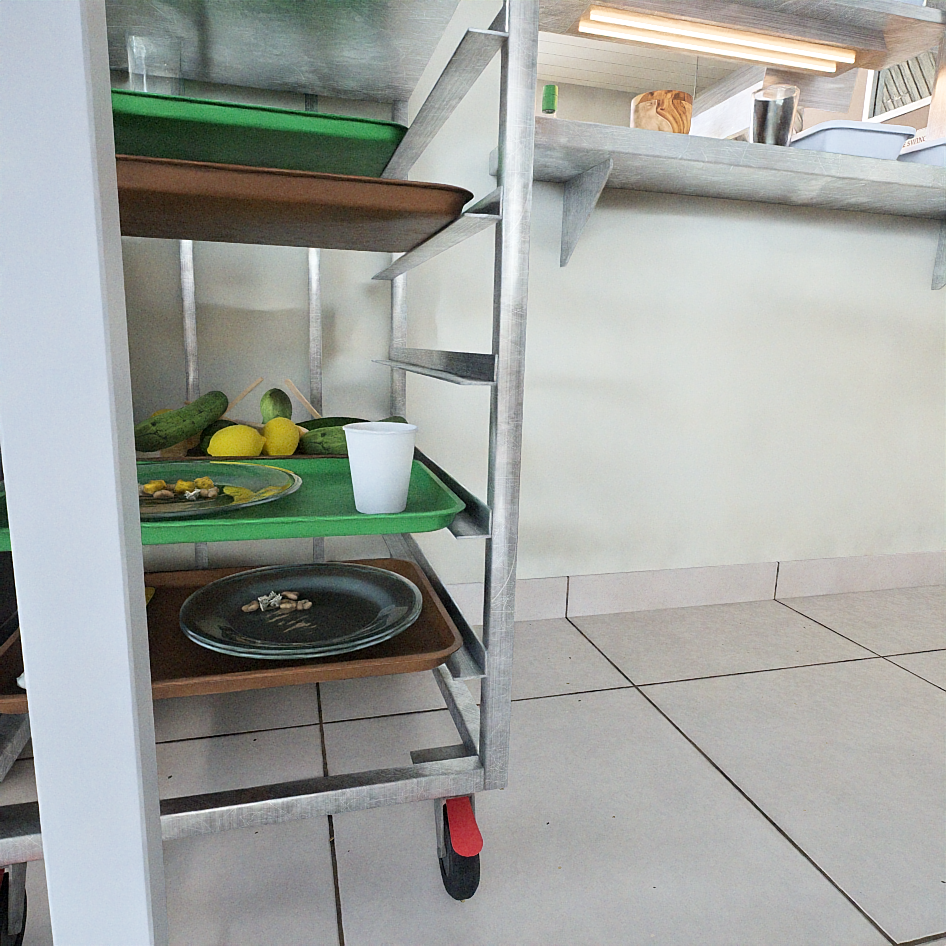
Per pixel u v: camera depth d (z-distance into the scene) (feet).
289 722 3.314
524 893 2.321
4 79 0.681
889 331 4.986
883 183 3.916
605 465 4.576
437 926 2.181
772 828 2.672
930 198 4.255
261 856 2.454
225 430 2.911
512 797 2.812
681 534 4.842
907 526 5.391
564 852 2.514
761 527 5.016
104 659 0.815
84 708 0.819
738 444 4.825
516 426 2.000
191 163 1.665
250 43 2.979
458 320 4.124
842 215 4.695
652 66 18.302
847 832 2.662
